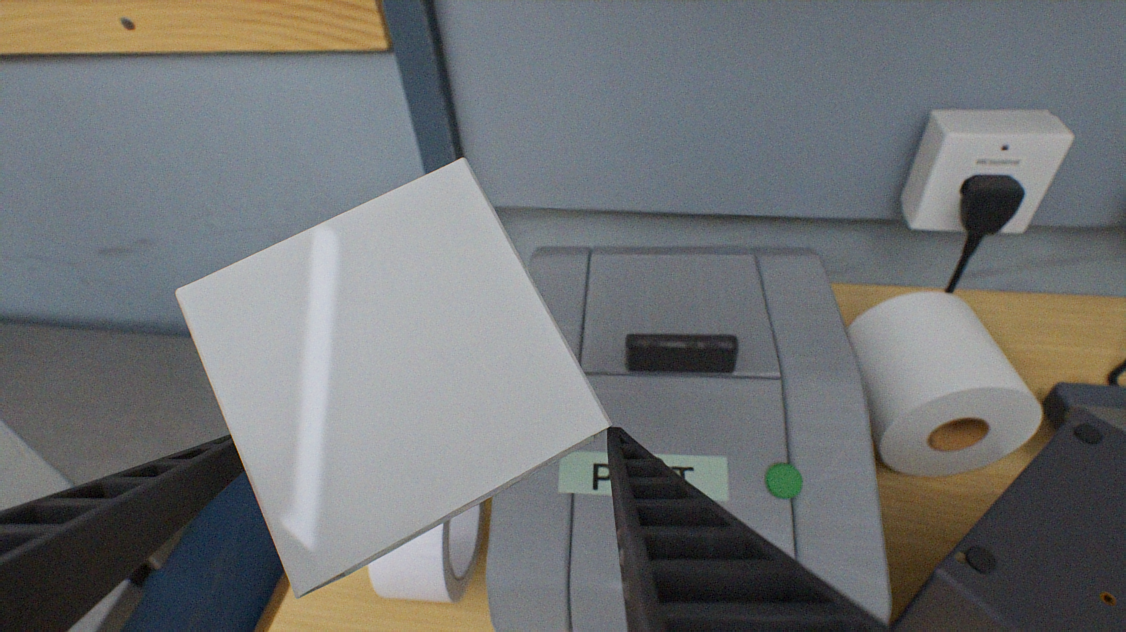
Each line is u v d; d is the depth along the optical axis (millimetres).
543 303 171
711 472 320
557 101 541
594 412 163
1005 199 453
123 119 669
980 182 458
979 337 447
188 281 834
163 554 609
